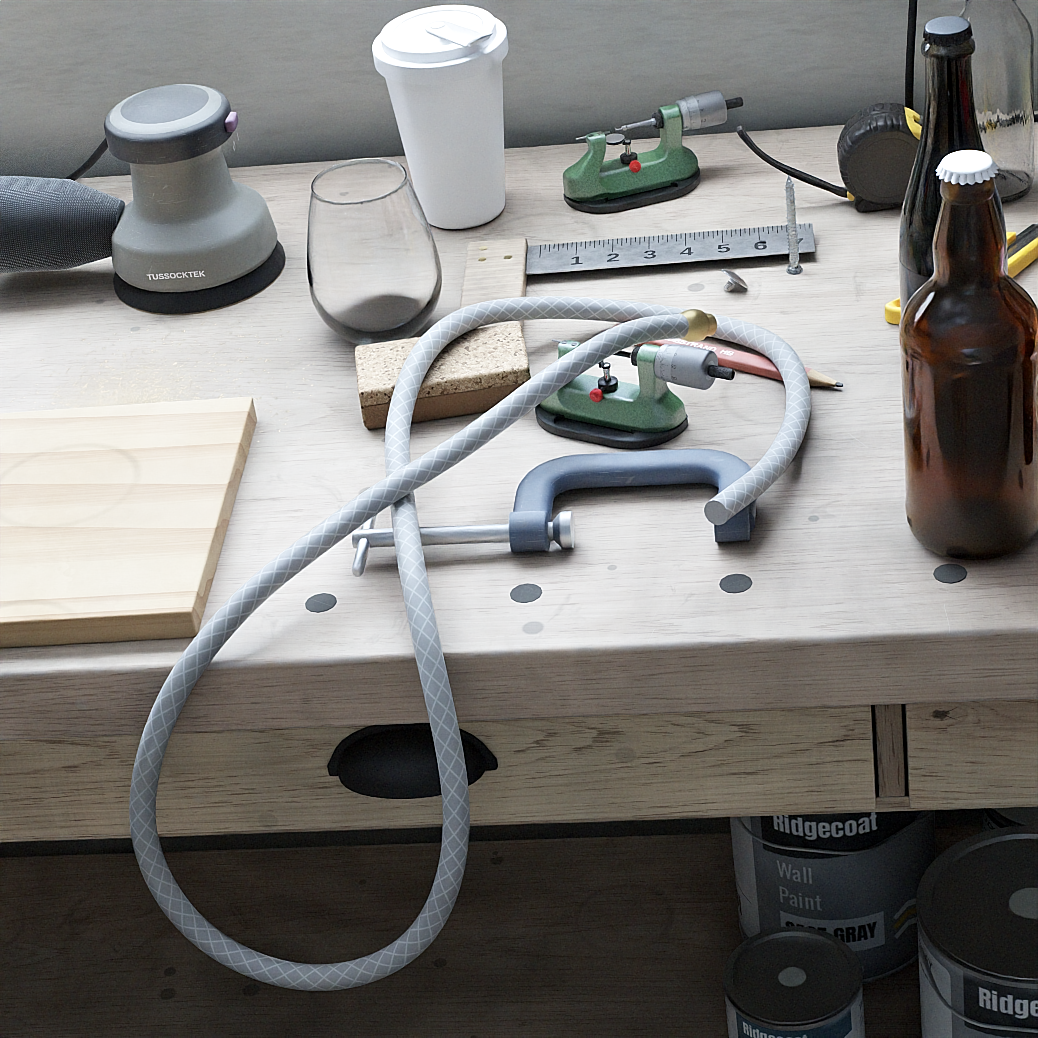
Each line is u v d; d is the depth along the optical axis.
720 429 1.586
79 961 2.219
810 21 1.897
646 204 1.845
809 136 1.908
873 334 1.659
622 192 1.852
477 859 2.268
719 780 1.533
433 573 1.493
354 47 1.939
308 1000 2.146
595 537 1.504
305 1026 2.121
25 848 2.436
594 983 2.123
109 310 1.809
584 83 1.940
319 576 1.504
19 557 1.524
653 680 1.424
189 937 1.477
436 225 1.850
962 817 2.318
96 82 1.974
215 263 1.778
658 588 1.454
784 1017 1.895
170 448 1.607
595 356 1.560
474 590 1.474
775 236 1.766
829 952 1.951
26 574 1.508
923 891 1.886
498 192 1.844
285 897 2.256
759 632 1.409
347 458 1.609
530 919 2.196
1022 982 1.802
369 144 1.984
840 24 1.896
